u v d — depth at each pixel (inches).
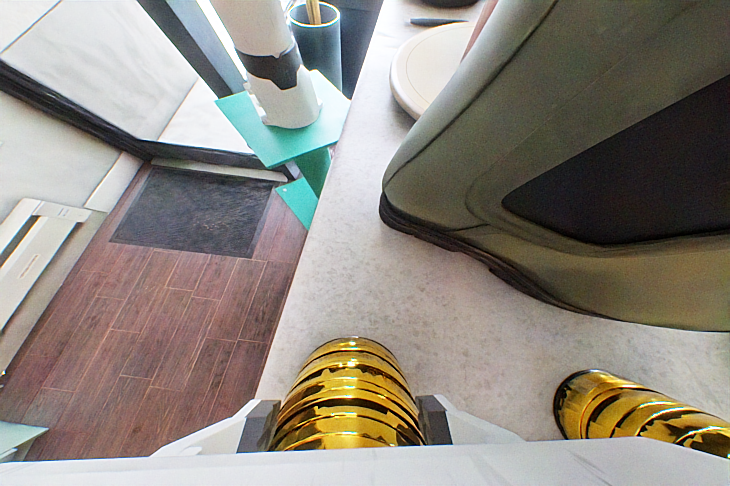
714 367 5.45
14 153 25.60
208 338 30.77
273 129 16.26
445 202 3.14
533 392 5.16
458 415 2.54
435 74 6.96
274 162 15.35
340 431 2.40
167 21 13.79
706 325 3.36
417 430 2.86
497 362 5.34
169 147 34.93
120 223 35.61
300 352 5.27
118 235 34.76
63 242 31.59
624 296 3.39
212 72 17.37
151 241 34.64
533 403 5.09
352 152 7.17
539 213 2.45
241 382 29.21
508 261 4.73
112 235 34.97
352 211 6.50
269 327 31.45
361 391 3.14
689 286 2.72
